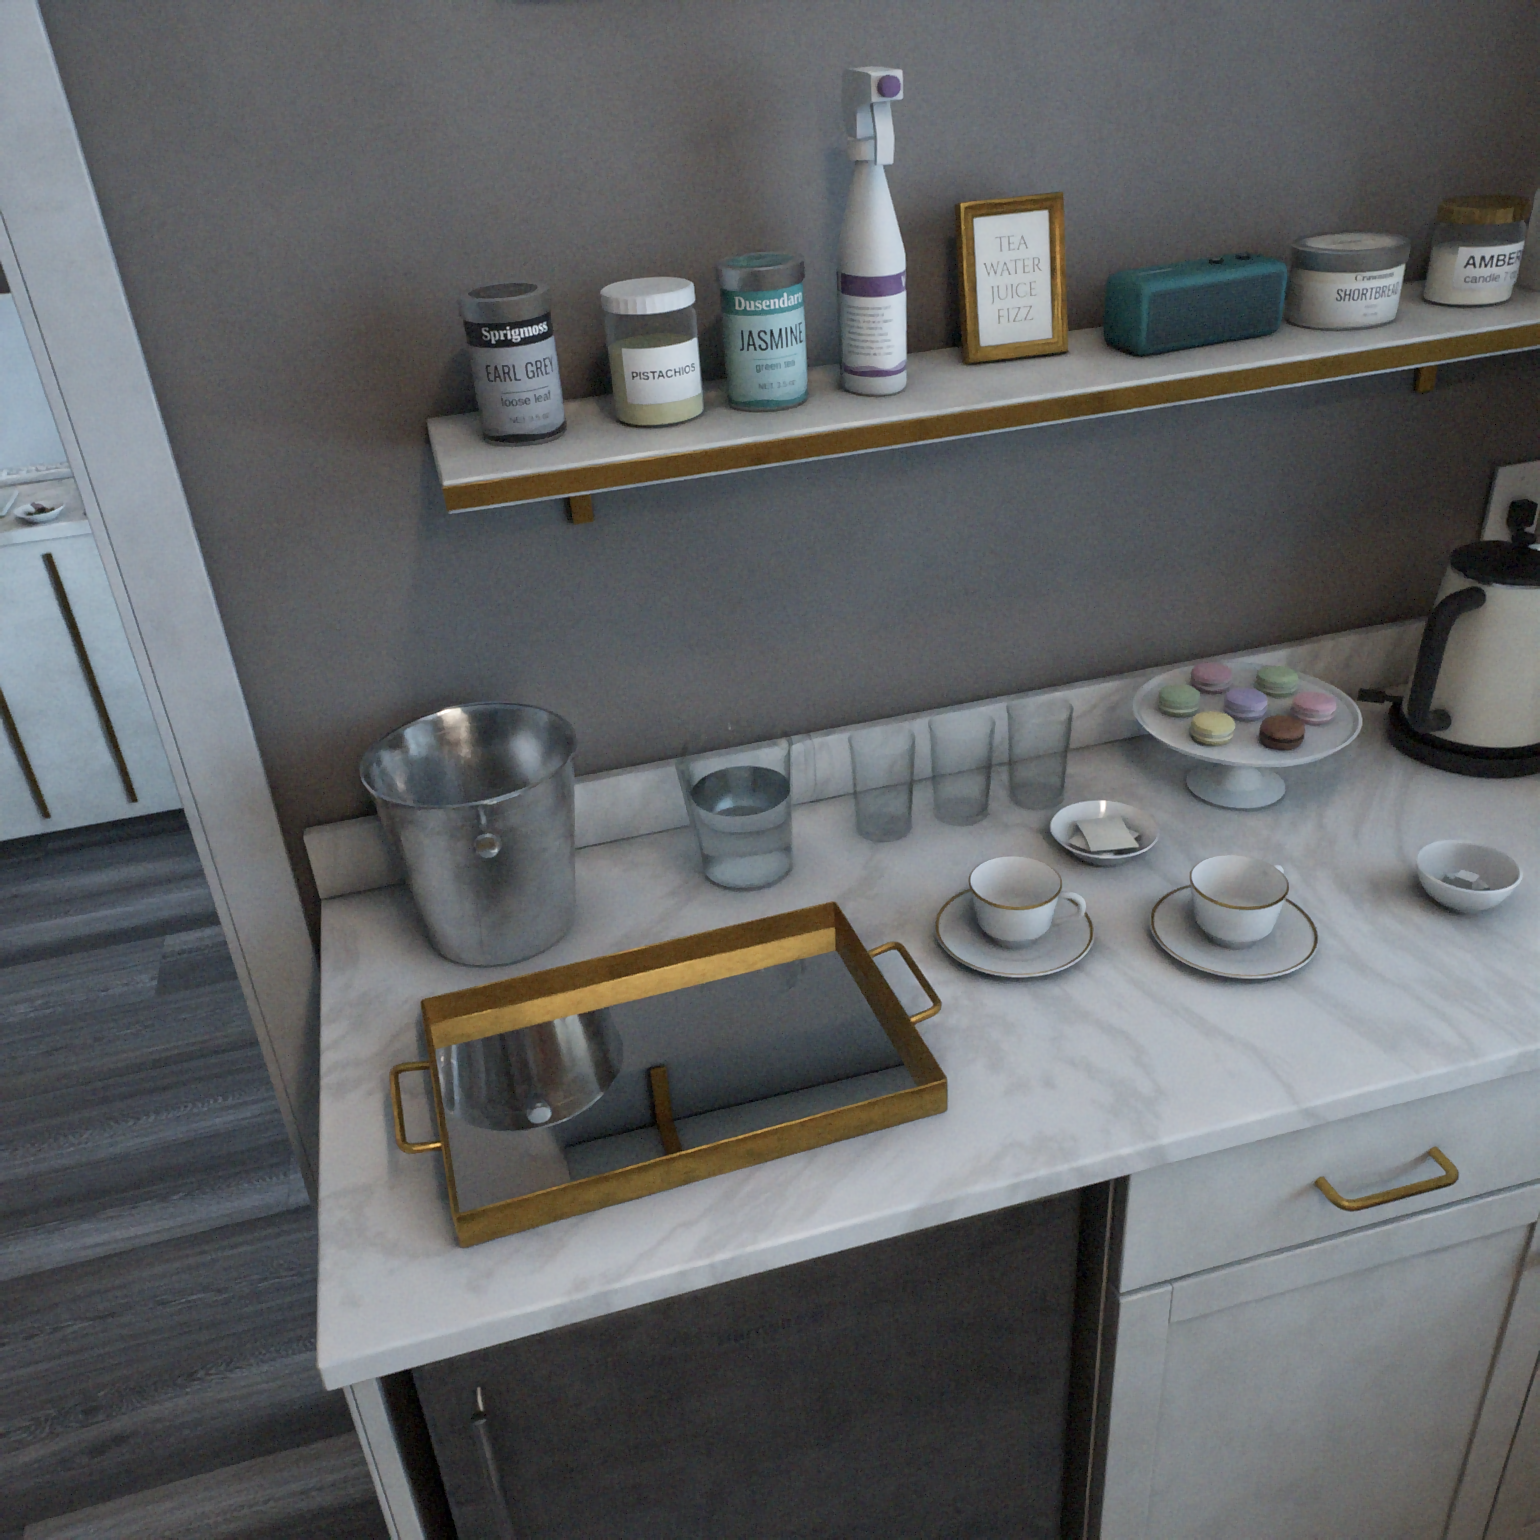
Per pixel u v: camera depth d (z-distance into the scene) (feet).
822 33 4.013
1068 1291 3.971
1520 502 5.391
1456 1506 5.043
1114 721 5.377
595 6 3.831
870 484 4.713
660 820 5.043
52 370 3.858
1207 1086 3.790
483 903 4.275
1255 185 4.576
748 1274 3.451
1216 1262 4.006
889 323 3.992
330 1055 4.129
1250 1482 4.635
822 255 4.308
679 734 4.977
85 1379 6.742
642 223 4.125
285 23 3.665
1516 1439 4.926
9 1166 8.000
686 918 4.603
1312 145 4.564
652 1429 3.770
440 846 4.139
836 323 4.420
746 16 3.941
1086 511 4.985
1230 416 4.958
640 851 4.969
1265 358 4.176
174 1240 7.441
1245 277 4.250
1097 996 4.136
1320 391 5.007
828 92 4.091
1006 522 4.920
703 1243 3.435
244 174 3.800
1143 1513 4.520
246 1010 9.067
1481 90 4.631
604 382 4.314
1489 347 4.323
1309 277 4.375
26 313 3.775
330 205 3.888
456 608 4.533
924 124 4.206
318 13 3.673
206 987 9.305
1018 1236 3.797
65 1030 9.016
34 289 3.754
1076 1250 3.903
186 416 4.047
